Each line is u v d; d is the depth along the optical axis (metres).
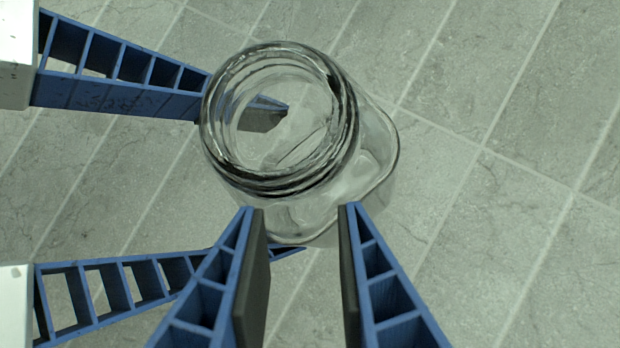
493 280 0.285
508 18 0.313
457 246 0.292
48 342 0.106
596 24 0.302
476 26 0.316
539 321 0.276
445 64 0.315
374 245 0.082
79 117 0.356
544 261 0.282
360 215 0.091
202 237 0.322
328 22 0.335
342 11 0.335
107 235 0.334
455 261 0.290
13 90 0.127
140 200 0.335
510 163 0.296
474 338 0.281
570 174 0.288
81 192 0.344
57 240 0.340
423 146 0.307
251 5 0.348
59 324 0.328
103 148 0.348
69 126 0.356
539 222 0.286
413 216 0.300
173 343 0.068
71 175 0.348
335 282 0.301
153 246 0.327
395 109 0.315
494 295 0.283
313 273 0.304
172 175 0.334
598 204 0.282
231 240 0.089
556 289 0.278
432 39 0.319
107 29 0.366
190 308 0.073
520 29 0.310
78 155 0.350
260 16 0.345
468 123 0.305
